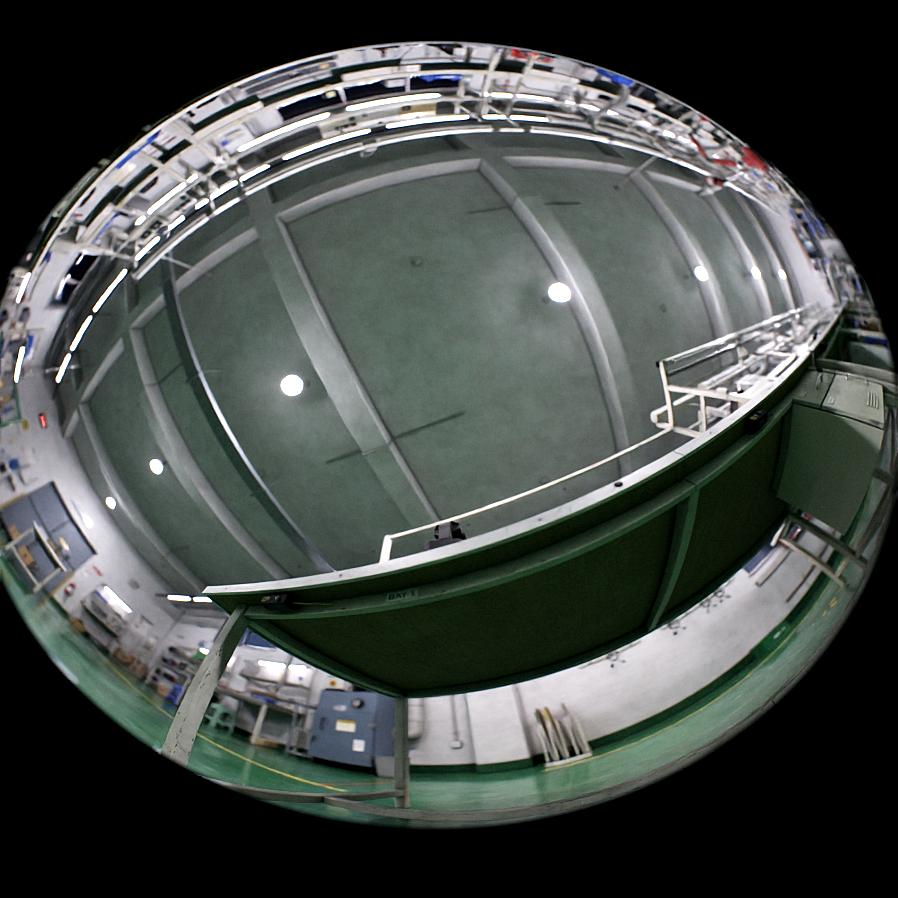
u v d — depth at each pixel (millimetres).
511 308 2709
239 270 2341
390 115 630
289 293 2272
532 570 382
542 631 525
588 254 2470
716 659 723
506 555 416
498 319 2747
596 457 3316
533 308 2712
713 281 2214
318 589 432
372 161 1893
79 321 1931
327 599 443
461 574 426
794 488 339
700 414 1614
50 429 1978
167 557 3438
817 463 237
